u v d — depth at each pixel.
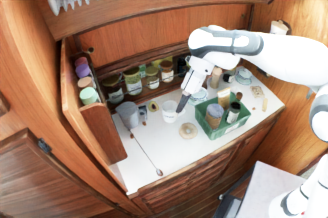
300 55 0.264
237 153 0.953
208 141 0.803
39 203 0.432
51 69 0.338
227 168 1.129
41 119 0.265
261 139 1.113
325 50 0.220
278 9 0.685
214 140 0.804
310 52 0.243
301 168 0.876
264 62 0.348
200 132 0.837
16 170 0.290
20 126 0.246
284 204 0.504
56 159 0.340
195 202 1.404
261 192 0.668
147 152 0.780
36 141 0.273
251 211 0.616
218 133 0.760
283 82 0.877
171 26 0.739
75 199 0.515
